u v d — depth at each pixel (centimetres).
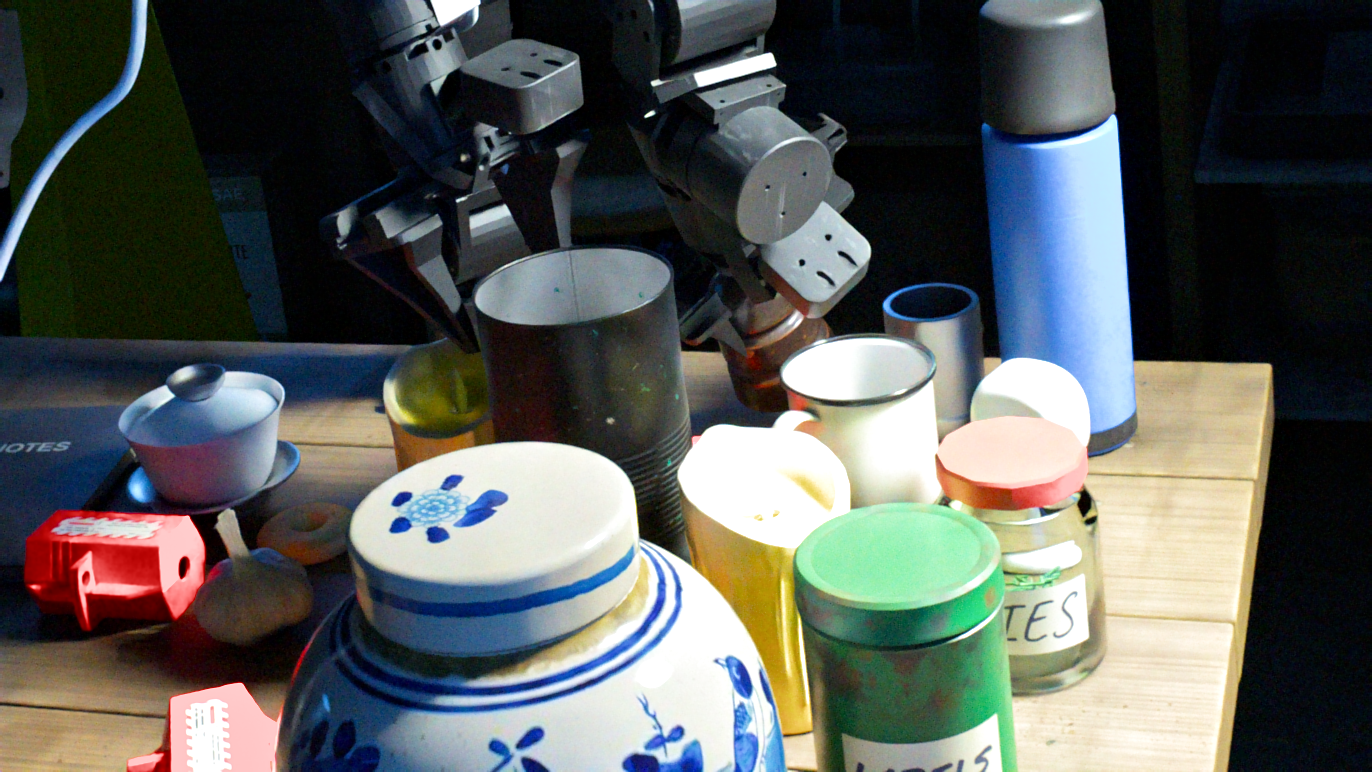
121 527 130.1
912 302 141.2
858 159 312.5
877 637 94.0
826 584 95.7
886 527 99.7
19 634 129.5
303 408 153.8
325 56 300.1
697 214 125.0
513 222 146.1
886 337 134.1
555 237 121.3
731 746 87.1
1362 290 293.4
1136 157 330.4
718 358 153.3
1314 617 260.3
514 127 110.7
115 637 127.9
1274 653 254.5
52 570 129.5
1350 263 293.2
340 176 305.0
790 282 120.9
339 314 335.6
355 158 303.4
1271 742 239.1
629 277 120.1
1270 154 279.7
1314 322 296.5
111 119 271.1
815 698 97.9
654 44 117.2
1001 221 131.7
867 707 95.3
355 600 92.5
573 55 112.6
